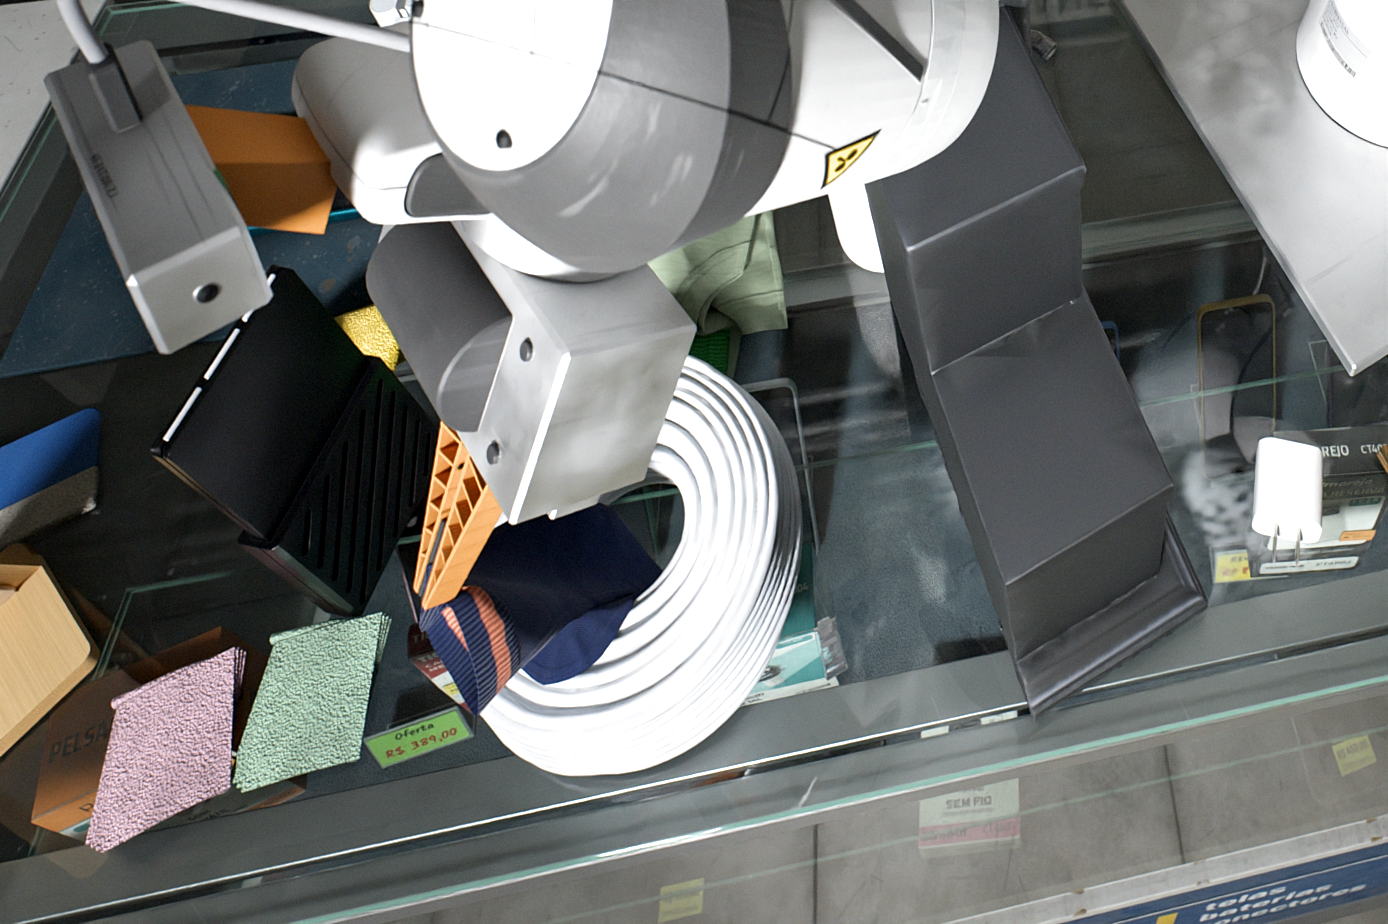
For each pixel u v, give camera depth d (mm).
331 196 325
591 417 373
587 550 549
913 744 542
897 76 306
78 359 645
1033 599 498
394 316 378
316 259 689
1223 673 564
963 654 973
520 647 458
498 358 372
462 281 376
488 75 232
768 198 284
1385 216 713
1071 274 538
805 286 1190
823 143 285
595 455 382
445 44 238
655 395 394
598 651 502
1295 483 591
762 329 650
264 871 507
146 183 282
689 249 676
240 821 518
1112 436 510
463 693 442
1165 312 1184
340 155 319
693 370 592
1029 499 493
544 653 500
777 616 548
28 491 597
